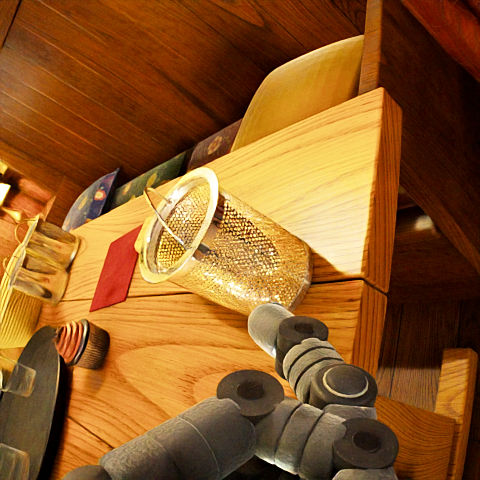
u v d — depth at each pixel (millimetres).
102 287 602
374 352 263
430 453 664
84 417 474
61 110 1385
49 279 802
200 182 288
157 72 1110
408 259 751
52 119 1452
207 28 926
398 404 605
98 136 1496
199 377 344
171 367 382
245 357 314
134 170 1678
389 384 971
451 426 734
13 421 681
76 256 797
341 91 649
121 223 669
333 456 114
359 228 286
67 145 1612
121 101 1269
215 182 256
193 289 272
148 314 461
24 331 796
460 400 765
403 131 489
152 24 946
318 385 157
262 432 125
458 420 747
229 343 335
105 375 478
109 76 1165
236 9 856
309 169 358
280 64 982
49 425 537
